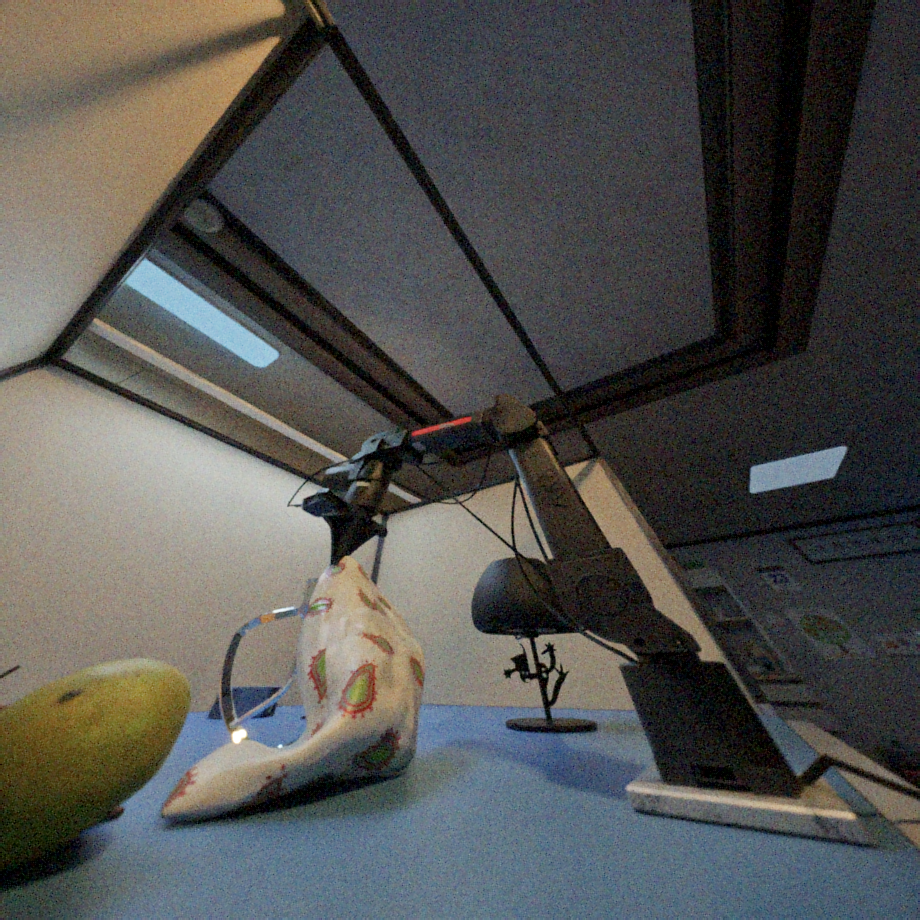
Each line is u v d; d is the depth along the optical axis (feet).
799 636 8.207
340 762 0.561
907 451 6.645
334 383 5.028
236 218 3.329
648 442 6.338
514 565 1.691
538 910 0.272
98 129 1.021
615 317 4.286
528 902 0.282
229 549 2.714
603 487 3.132
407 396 5.219
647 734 0.570
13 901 0.288
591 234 3.482
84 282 1.791
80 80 0.861
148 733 0.399
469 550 3.417
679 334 4.504
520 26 2.369
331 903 0.283
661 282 3.910
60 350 2.293
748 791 0.464
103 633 1.906
